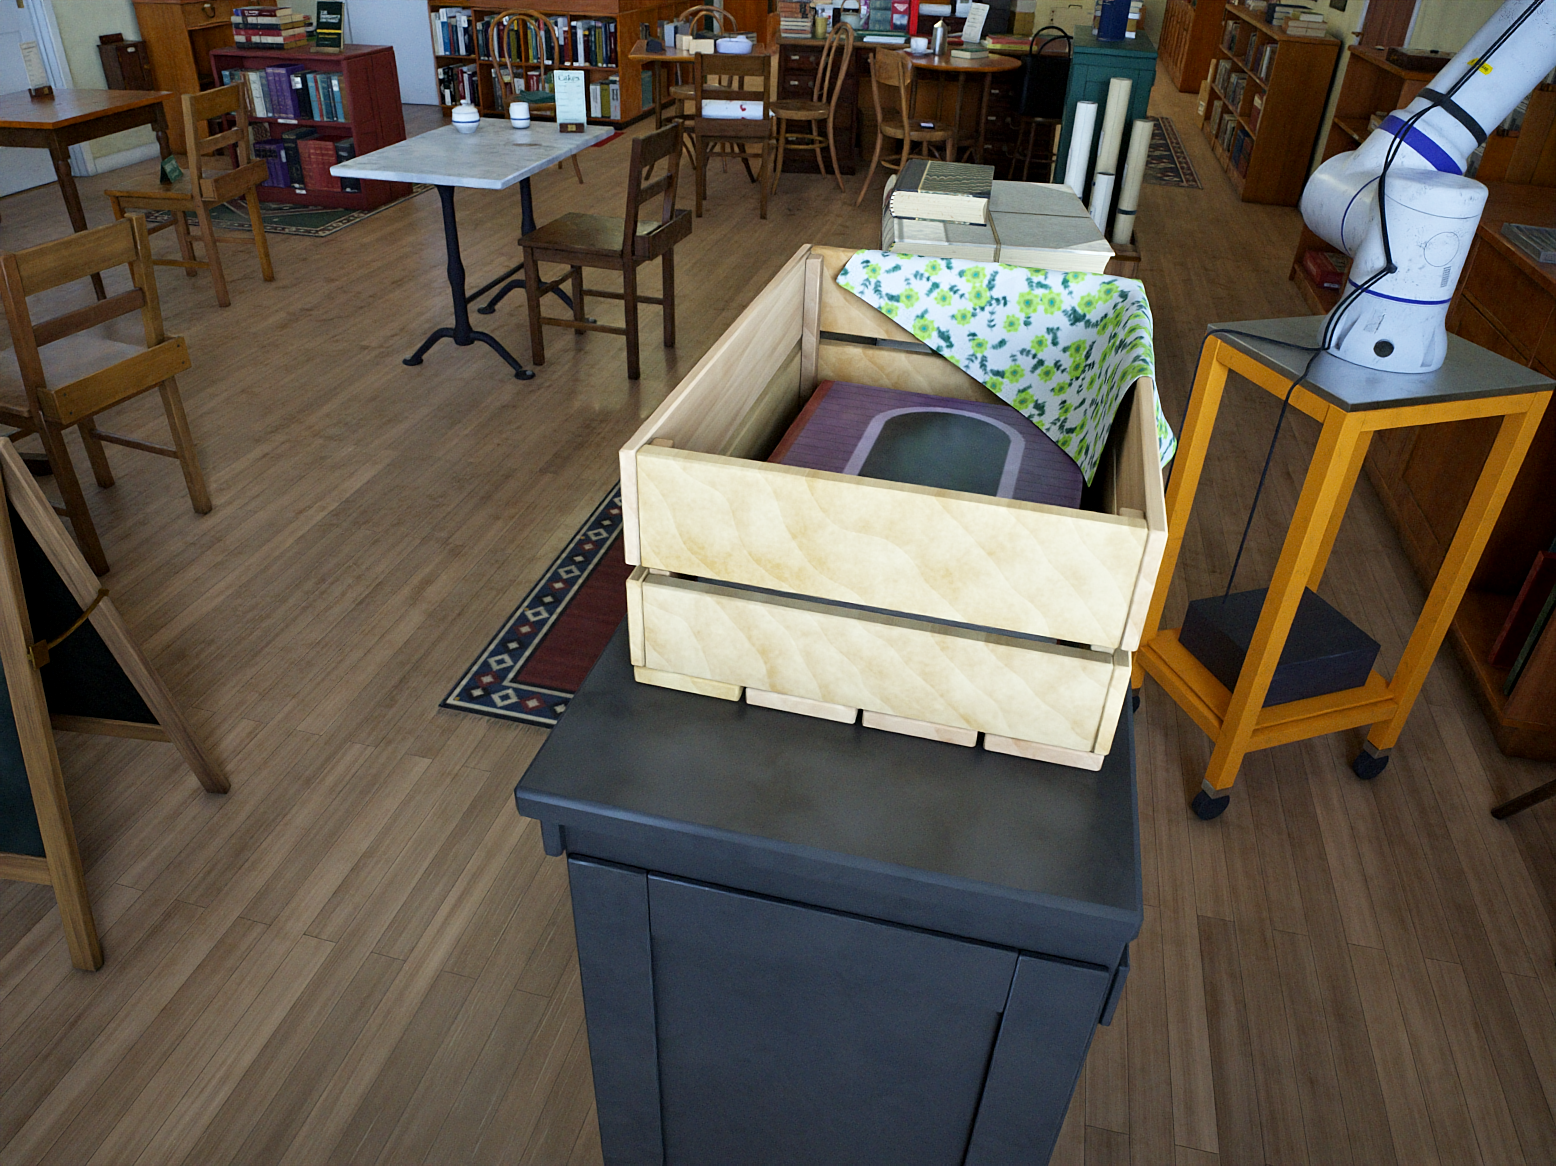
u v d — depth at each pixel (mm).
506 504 2980
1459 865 1952
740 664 590
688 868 568
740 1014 627
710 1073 669
